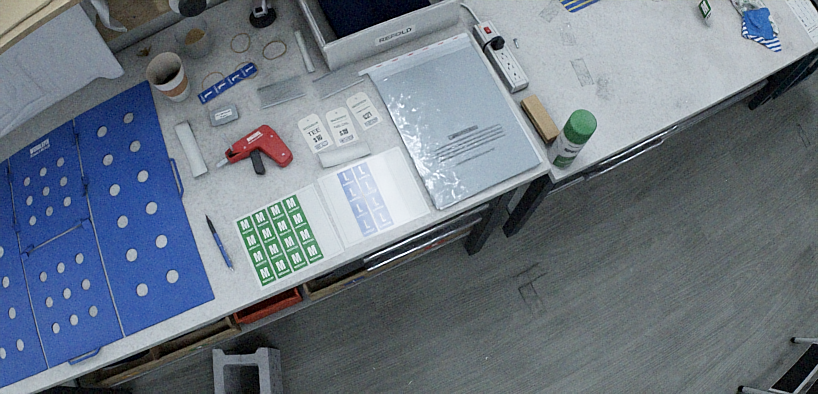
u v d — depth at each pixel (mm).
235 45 1289
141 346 1056
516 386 1884
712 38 1481
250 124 1219
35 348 1038
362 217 1148
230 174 1180
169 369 1891
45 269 1100
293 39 1292
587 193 2119
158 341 1062
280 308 1746
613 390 1870
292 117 1224
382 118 1222
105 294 1086
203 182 1174
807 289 1970
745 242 2049
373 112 1227
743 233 2062
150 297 1087
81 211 1147
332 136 1209
